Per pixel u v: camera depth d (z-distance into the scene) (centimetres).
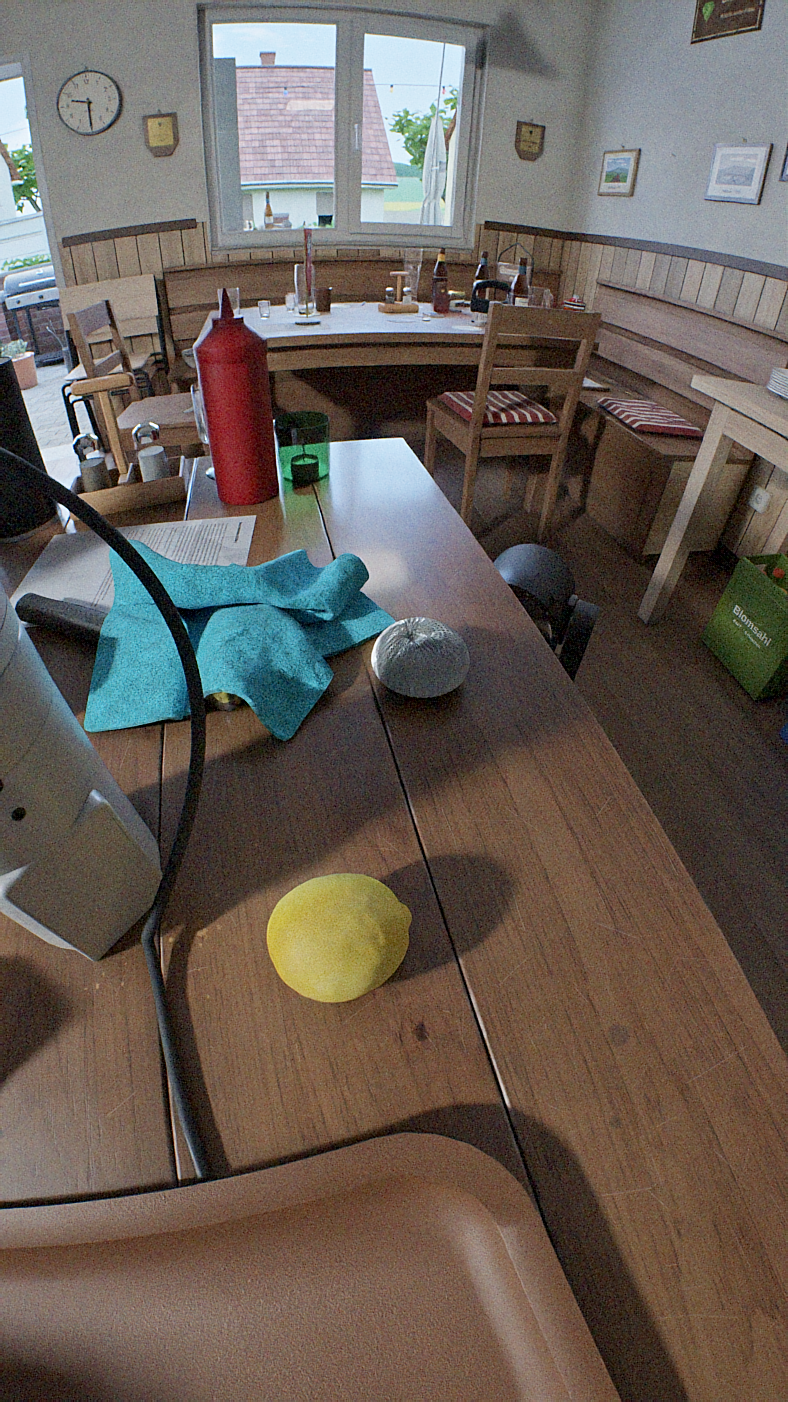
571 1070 21.7
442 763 34.7
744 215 138.1
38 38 112.8
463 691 39.4
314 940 20.6
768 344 148.2
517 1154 19.0
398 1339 13.0
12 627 16.0
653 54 137.1
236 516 57.1
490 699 39.0
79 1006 22.1
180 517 56.9
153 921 23.7
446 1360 12.4
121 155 164.4
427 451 197.9
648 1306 13.7
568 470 226.8
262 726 36.1
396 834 30.8
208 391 49.4
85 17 113.4
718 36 107.4
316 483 63.7
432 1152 17.7
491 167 208.5
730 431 117.1
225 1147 18.5
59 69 126.6
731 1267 14.4
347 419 254.9
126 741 34.4
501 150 202.5
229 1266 14.7
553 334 139.6
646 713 140.2
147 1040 21.5
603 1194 17.5
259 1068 21.3
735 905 100.6
